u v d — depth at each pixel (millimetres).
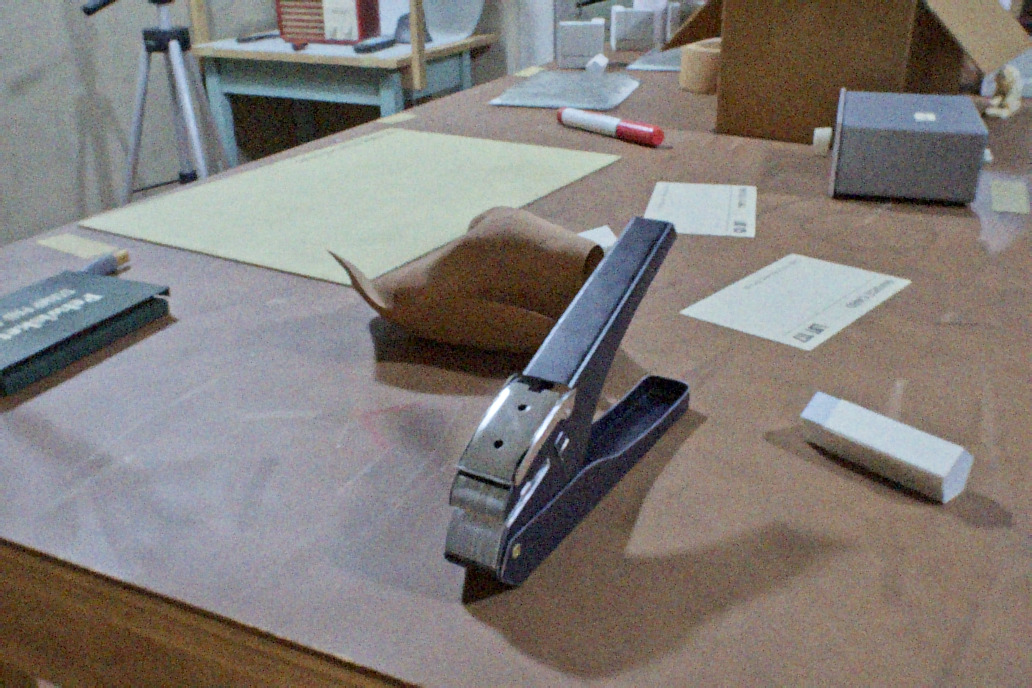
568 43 1305
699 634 302
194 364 483
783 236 656
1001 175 793
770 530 351
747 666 289
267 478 387
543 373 334
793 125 901
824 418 395
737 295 558
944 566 331
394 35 2636
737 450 402
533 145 898
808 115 890
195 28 2694
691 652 295
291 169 827
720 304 546
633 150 885
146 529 356
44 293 530
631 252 371
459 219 692
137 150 2208
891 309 538
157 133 2660
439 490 377
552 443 324
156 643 389
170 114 2690
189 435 418
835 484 378
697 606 314
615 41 1461
